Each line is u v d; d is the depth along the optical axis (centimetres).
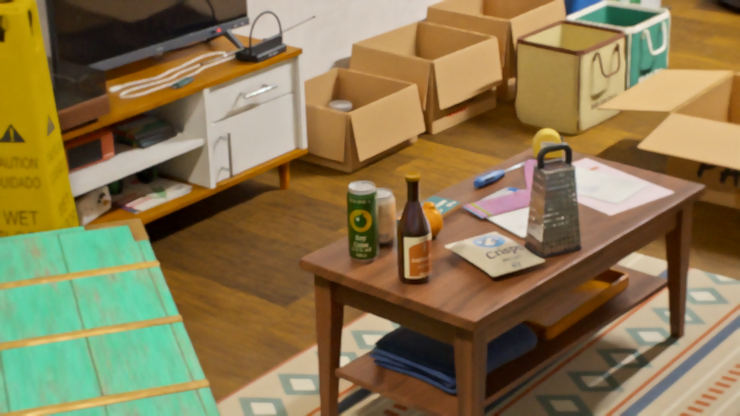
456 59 508.5
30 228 340.6
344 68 531.4
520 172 365.8
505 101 539.8
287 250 424.9
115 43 420.9
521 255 313.8
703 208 444.3
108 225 287.6
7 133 333.5
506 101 539.8
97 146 409.9
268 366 362.3
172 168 444.2
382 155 490.8
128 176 444.5
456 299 302.5
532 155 376.3
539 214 317.8
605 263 334.3
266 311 389.7
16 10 324.3
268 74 446.5
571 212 319.0
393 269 316.5
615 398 342.7
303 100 458.9
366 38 537.3
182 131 435.6
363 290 312.1
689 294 390.9
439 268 316.3
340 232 435.6
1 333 247.2
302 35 509.7
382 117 483.5
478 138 505.1
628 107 456.8
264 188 468.9
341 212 449.3
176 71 434.6
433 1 563.6
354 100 516.5
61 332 247.0
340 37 525.8
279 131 456.2
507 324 309.3
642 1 629.0
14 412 223.1
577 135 505.1
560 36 529.2
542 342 339.3
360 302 319.3
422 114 510.2
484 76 520.6
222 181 440.8
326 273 318.3
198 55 448.7
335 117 474.4
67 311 254.1
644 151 489.4
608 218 338.2
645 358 359.7
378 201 323.5
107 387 229.5
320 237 432.6
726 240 422.6
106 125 429.8
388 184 469.0
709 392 343.9
